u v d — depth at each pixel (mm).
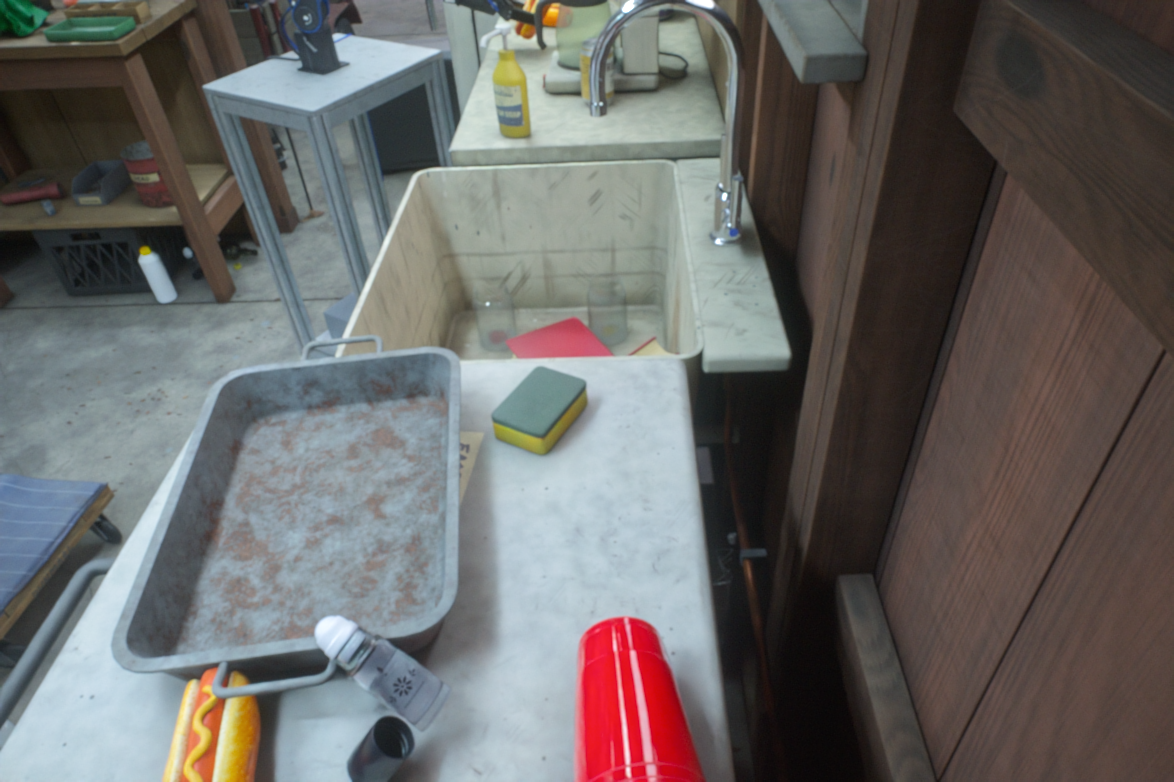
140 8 2341
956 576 747
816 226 1246
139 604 613
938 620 794
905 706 864
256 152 2960
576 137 1510
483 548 708
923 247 694
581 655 563
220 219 2762
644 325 1593
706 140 1475
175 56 2727
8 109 2861
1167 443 450
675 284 1358
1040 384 586
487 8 1814
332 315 2252
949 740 777
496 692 601
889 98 628
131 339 2651
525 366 907
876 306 735
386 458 800
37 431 2313
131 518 2032
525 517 733
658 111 1589
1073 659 552
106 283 2923
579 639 633
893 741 835
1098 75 430
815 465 907
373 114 3347
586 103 1618
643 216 1523
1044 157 485
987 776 693
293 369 834
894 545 920
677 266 1329
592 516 730
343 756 570
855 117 721
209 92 1830
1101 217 430
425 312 1450
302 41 1844
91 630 664
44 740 592
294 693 610
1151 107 388
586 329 1502
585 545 705
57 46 2221
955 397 738
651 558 690
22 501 1875
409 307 1357
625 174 1473
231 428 811
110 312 2785
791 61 728
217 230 2739
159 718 600
